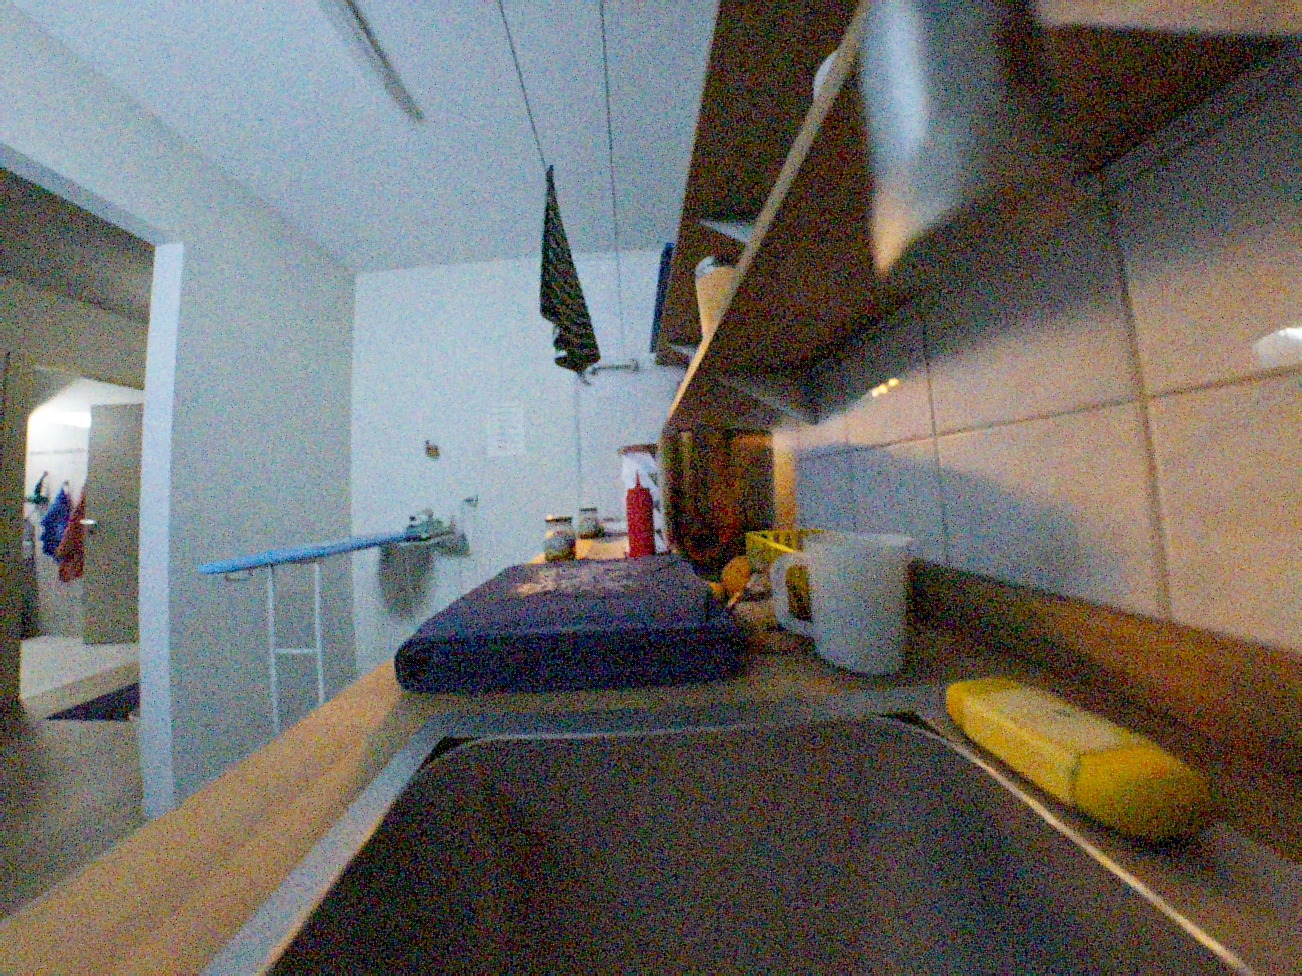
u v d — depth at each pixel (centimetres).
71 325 176.8
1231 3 5.3
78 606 241.4
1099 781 12.1
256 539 125.4
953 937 16.4
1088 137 17.5
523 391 176.9
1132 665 18.8
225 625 112.6
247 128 103.6
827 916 19.0
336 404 167.2
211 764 104.4
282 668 131.3
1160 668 17.6
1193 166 16.1
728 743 20.2
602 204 148.6
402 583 171.6
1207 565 16.5
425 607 170.8
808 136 18.3
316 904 11.4
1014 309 25.5
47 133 76.1
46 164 76.1
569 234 166.1
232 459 118.4
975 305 28.6
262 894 11.7
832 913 19.0
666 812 19.8
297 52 86.3
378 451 175.7
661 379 133.3
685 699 23.8
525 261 181.1
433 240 162.5
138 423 236.2
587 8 82.9
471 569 171.8
